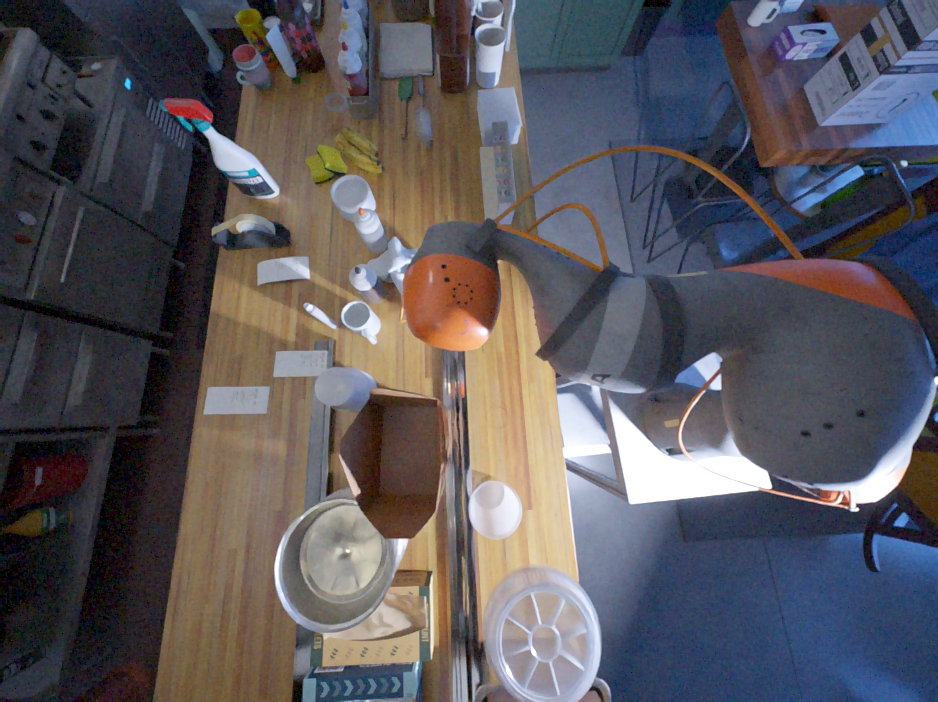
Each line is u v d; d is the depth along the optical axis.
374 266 0.887
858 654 1.586
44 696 1.288
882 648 1.593
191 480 0.774
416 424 0.532
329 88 1.061
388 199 0.961
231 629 0.703
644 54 2.510
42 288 1.299
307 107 1.042
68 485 1.451
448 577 0.727
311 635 0.699
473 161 0.994
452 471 0.779
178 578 0.725
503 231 0.336
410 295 0.324
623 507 1.742
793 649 1.591
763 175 2.221
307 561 0.590
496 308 0.339
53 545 1.451
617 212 2.175
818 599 1.642
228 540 0.744
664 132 2.333
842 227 2.138
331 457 0.787
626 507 1.742
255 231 0.854
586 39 2.209
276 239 0.885
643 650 1.588
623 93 2.418
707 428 0.706
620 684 1.555
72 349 1.412
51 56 1.390
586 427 1.598
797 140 1.391
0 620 1.379
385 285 0.895
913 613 1.628
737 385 0.298
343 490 0.647
